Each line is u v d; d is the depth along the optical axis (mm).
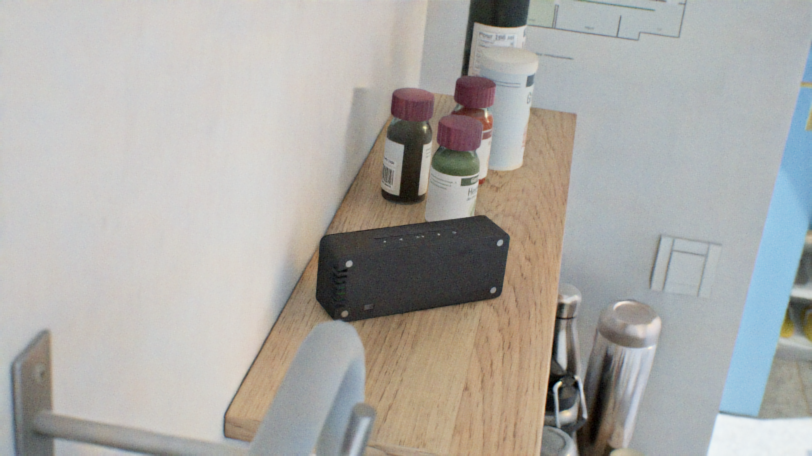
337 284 894
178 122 599
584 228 1626
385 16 1209
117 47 502
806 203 3202
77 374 516
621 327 1498
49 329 478
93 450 552
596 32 1513
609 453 1588
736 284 1622
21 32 412
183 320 664
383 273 909
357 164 1182
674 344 1675
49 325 477
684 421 1722
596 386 1548
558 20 1515
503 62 1180
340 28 982
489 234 943
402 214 1106
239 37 685
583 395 1467
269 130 794
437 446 781
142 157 555
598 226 1621
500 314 951
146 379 615
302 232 960
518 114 1207
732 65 1503
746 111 1524
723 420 3486
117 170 525
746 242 1596
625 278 1646
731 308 1638
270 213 836
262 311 861
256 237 806
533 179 1215
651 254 1625
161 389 644
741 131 1535
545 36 1526
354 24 1043
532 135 1331
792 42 1479
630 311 1527
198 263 676
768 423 3494
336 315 906
